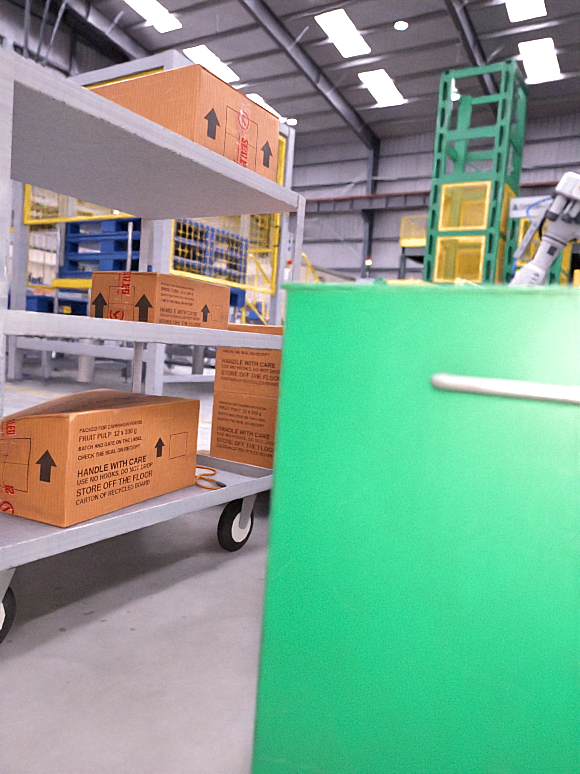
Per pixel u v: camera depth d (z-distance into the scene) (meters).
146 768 0.678
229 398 1.713
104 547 1.355
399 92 24.007
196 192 1.285
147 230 1.647
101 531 0.968
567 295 0.393
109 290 1.275
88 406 1.183
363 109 25.391
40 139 0.999
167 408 1.241
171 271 3.966
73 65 22.119
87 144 1.007
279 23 20.421
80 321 0.890
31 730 0.727
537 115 24.276
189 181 1.198
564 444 0.396
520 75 17.818
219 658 0.923
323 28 20.665
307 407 0.501
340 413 0.485
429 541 0.447
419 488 0.451
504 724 0.422
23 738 0.712
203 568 1.276
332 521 0.491
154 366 3.898
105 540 1.400
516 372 0.412
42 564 1.232
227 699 0.820
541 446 0.404
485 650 0.427
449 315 0.435
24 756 0.682
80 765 0.675
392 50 21.376
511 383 0.384
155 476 1.224
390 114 25.840
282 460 0.516
